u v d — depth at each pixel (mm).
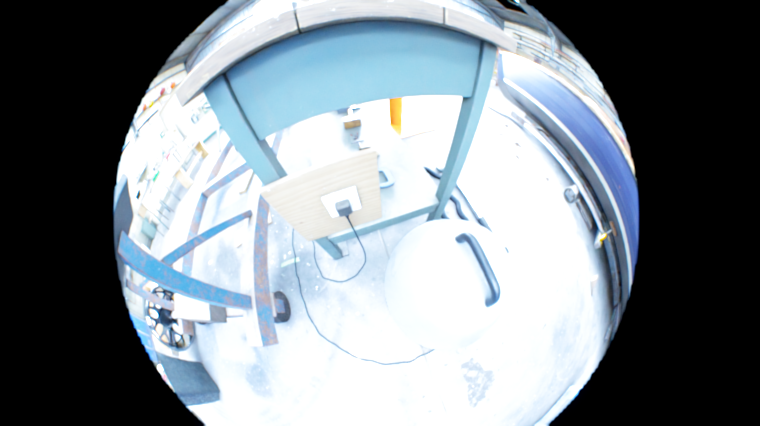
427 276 272
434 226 344
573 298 423
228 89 111
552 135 983
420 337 278
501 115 1520
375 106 1576
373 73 190
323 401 407
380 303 647
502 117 1486
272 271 744
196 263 781
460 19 80
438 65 188
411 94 237
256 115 177
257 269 501
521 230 734
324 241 569
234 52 60
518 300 554
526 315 502
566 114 422
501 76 1239
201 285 228
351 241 800
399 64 182
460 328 225
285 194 312
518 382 307
